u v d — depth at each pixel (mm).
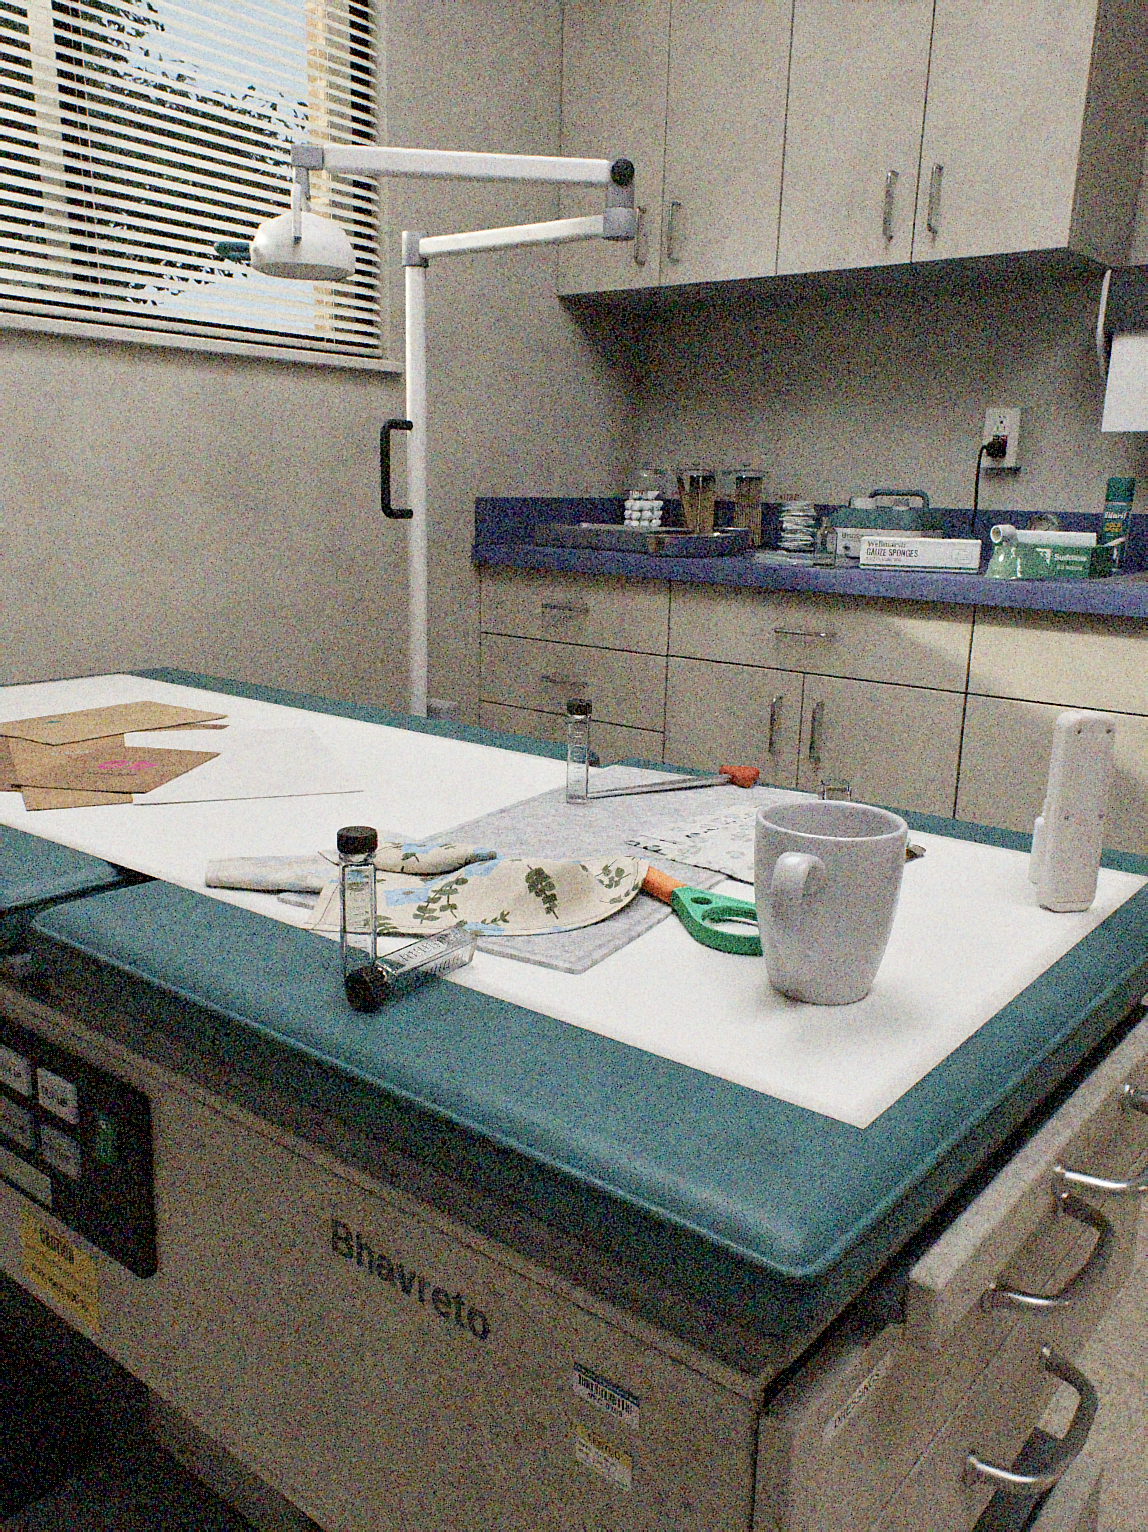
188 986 730
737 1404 567
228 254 1727
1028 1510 1029
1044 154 2111
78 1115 891
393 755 1305
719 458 2965
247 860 939
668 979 739
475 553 2692
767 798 1153
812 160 2363
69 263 1960
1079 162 2087
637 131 2587
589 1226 547
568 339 2836
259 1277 799
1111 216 2241
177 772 1190
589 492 2981
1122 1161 965
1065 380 2458
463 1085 610
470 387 2621
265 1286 796
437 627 2658
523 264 2686
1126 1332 1623
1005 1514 1023
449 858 882
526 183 1722
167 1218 861
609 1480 627
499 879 827
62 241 1982
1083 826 860
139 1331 908
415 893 840
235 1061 703
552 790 1162
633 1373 605
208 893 868
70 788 1125
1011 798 2068
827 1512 597
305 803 1108
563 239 1800
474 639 2753
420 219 2446
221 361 2155
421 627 2114
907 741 2167
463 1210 665
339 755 1298
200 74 2080
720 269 2517
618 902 846
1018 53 2113
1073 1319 920
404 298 2446
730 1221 509
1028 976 759
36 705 1522
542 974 741
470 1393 685
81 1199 908
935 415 2627
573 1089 604
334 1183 734
